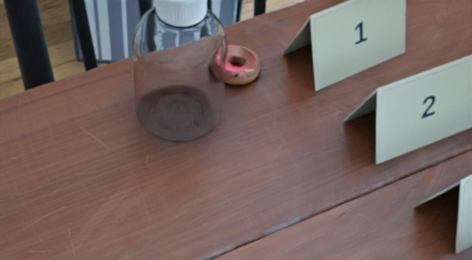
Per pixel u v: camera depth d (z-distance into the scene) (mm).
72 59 1634
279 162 552
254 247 513
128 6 1500
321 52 575
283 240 517
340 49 583
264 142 561
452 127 570
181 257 505
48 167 539
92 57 736
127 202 526
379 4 580
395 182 548
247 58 591
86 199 526
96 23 1540
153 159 547
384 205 537
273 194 537
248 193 536
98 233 512
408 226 528
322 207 533
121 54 1609
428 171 555
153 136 559
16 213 517
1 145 547
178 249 508
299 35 582
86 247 506
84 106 570
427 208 537
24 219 515
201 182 539
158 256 505
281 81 595
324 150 560
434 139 569
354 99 589
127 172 540
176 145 555
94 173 538
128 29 1550
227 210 527
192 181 539
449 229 529
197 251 508
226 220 523
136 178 538
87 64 741
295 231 521
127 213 522
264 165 550
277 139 563
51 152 546
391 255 515
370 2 575
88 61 738
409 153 563
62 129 558
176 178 540
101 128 560
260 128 568
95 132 558
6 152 544
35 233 509
